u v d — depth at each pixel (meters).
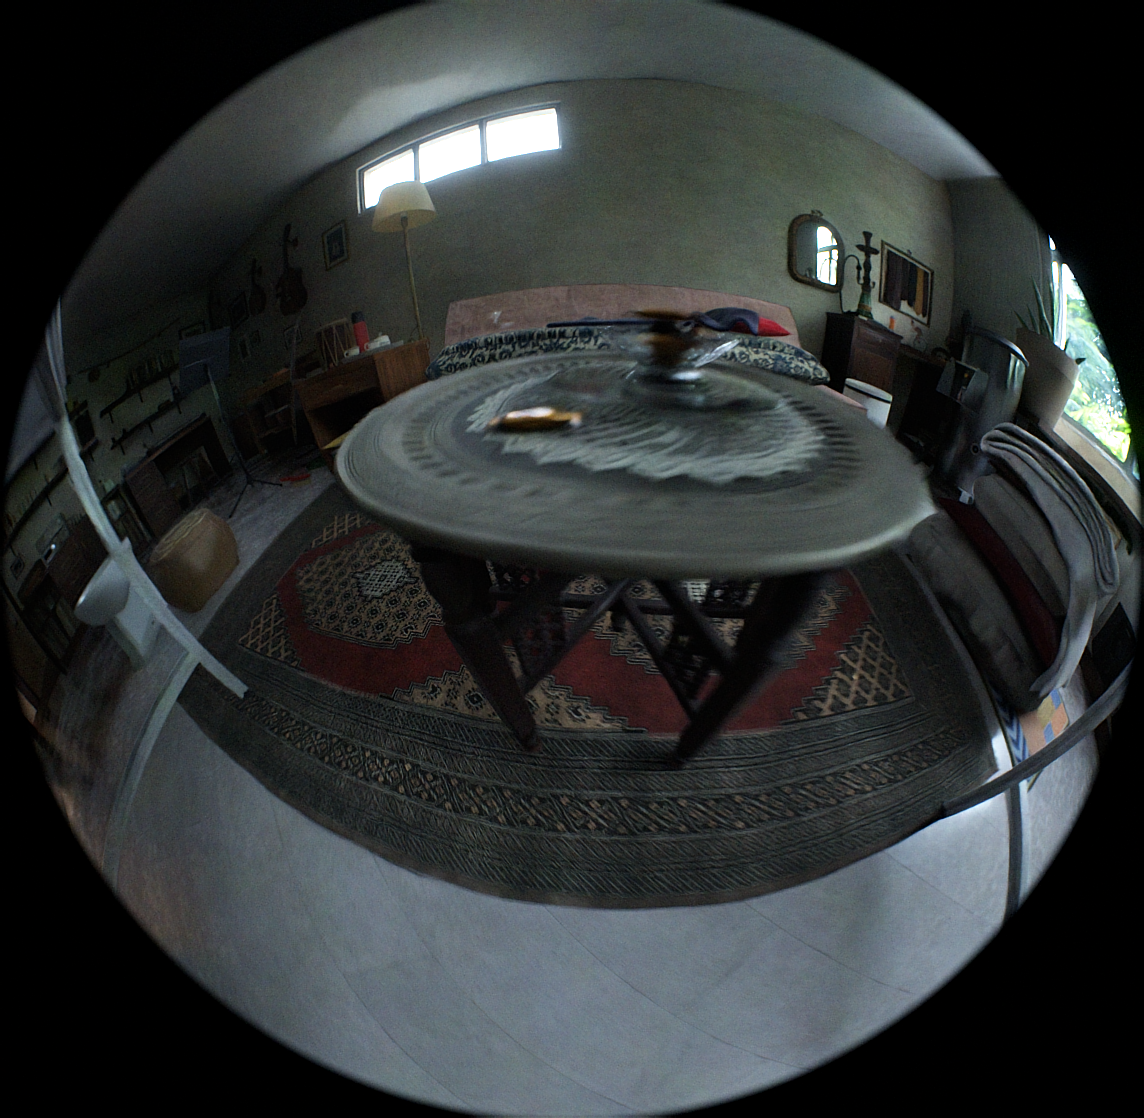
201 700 0.455
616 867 0.323
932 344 1.067
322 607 0.737
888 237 0.716
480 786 0.429
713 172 0.896
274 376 1.759
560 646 0.400
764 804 0.359
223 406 2.232
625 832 0.365
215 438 1.976
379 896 0.257
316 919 0.180
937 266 0.619
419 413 0.308
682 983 0.150
